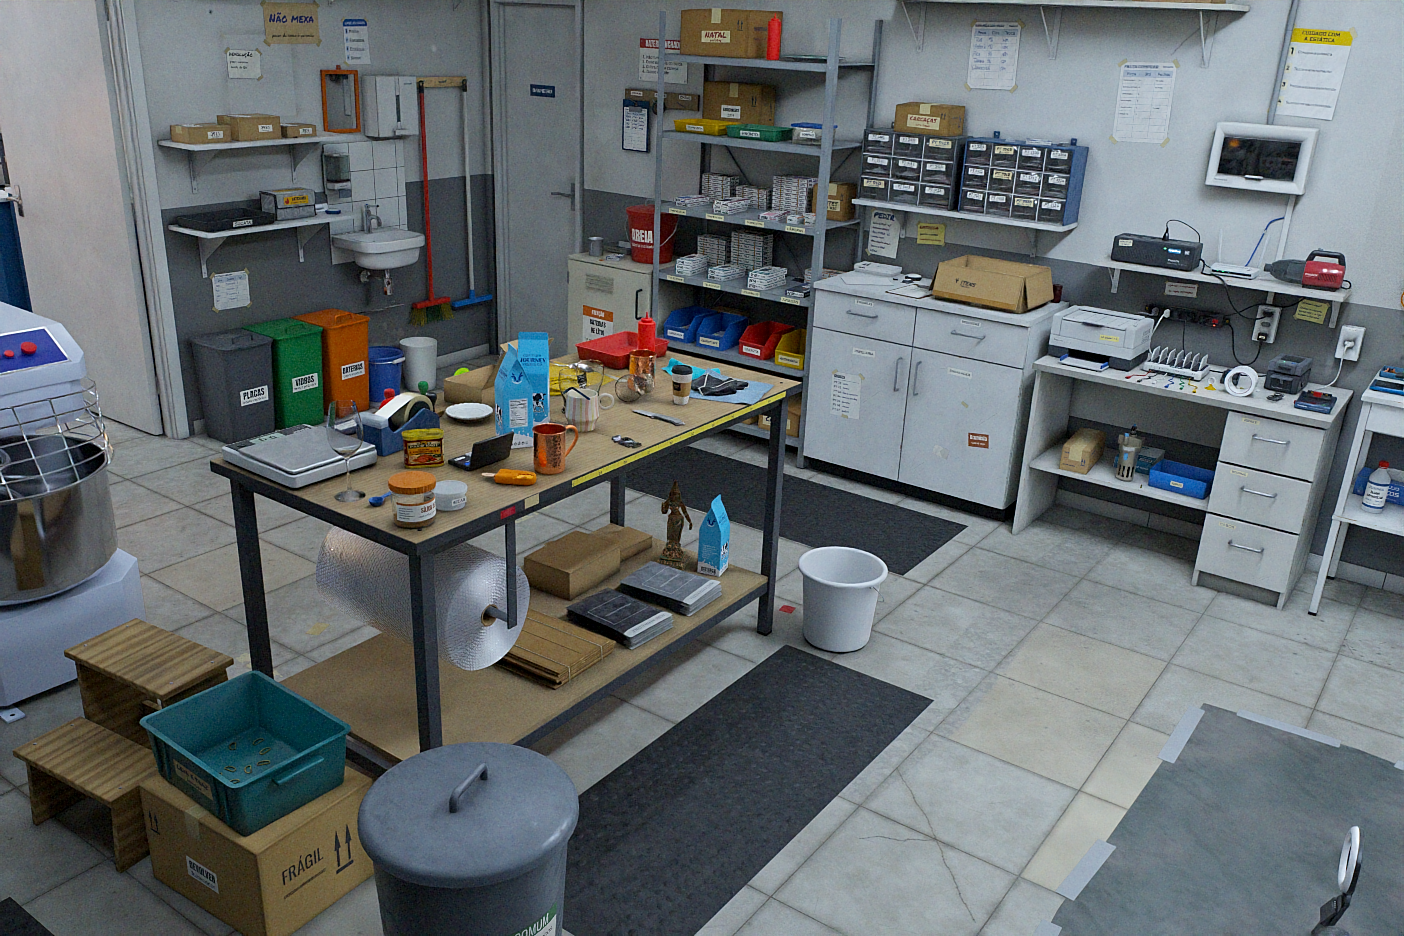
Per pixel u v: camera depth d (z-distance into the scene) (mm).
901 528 4924
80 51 5056
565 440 2922
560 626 3479
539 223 6704
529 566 3786
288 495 2754
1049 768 3377
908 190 5086
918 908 2824
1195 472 4647
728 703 3625
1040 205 4793
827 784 3261
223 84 5335
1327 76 4204
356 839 2778
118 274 5387
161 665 2924
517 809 2214
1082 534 4948
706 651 3921
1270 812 3224
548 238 6696
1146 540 4915
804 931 2738
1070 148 4658
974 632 4115
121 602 3621
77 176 5351
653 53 5852
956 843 3053
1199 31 4405
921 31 5024
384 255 5927
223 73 5322
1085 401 5032
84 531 3442
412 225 6425
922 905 2834
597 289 5944
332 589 3087
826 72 4904
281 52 5530
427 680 2693
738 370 3835
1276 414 4151
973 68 4937
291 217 5537
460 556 2937
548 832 2170
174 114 5183
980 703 3686
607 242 6372
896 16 5074
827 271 5525
